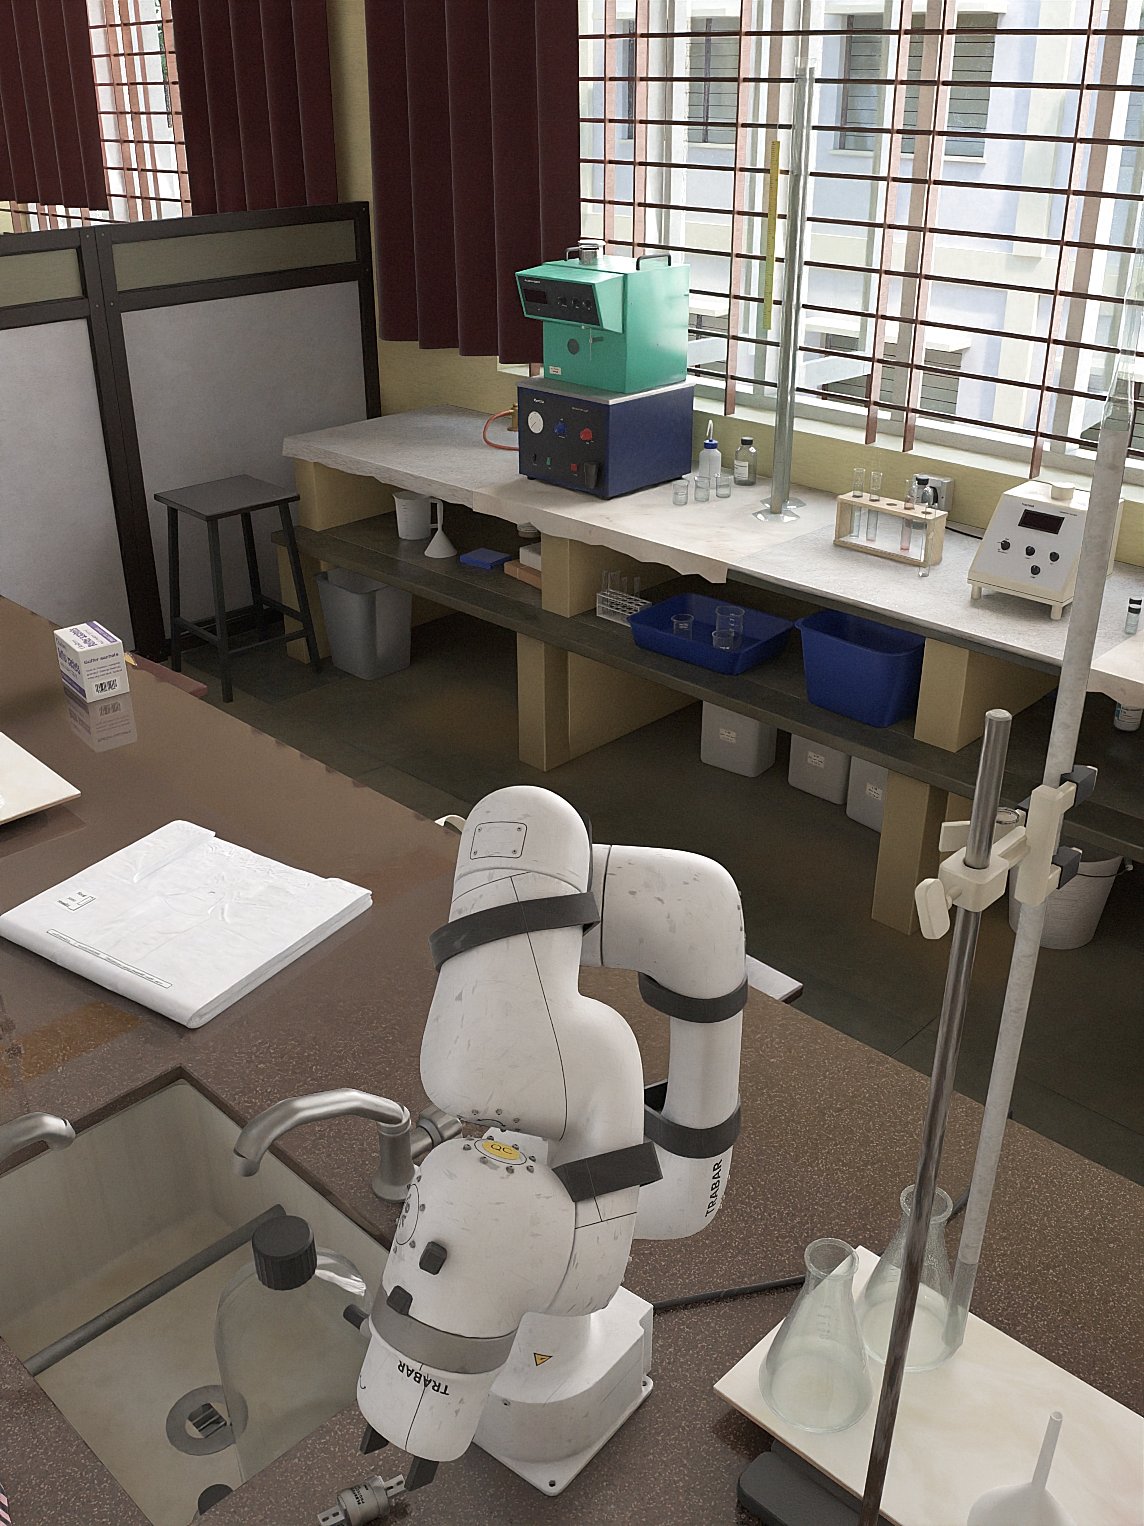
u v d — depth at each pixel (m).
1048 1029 2.926
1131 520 3.318
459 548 4.407
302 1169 1.309
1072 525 2.995
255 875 1.760
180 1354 1.369
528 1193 0.703
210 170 5.327
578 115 3.986
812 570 3.296
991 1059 2.839
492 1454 1.027
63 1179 1.380
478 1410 0.711
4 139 6.389
